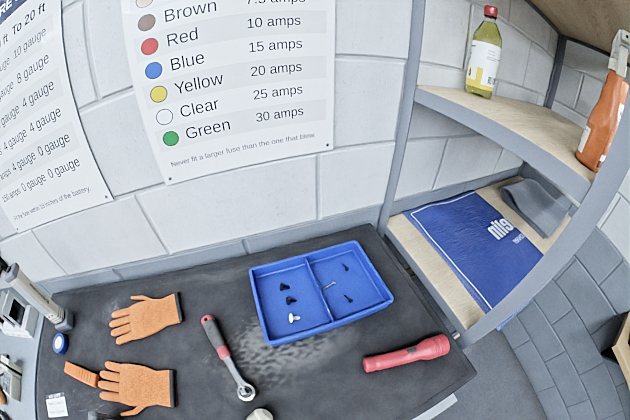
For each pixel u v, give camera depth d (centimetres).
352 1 31.3
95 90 23.4
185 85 30.8
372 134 51.6
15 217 21.8
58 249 33.8
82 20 14.6
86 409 16.8
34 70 12.8
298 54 34.8
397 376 34.1
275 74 35.7
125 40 21.3
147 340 35.5
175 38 25.2
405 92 46.0
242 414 27.7
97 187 32.6
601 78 39.7
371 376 34.5
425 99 41.4
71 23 13.4
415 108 51.1
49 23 10.0
